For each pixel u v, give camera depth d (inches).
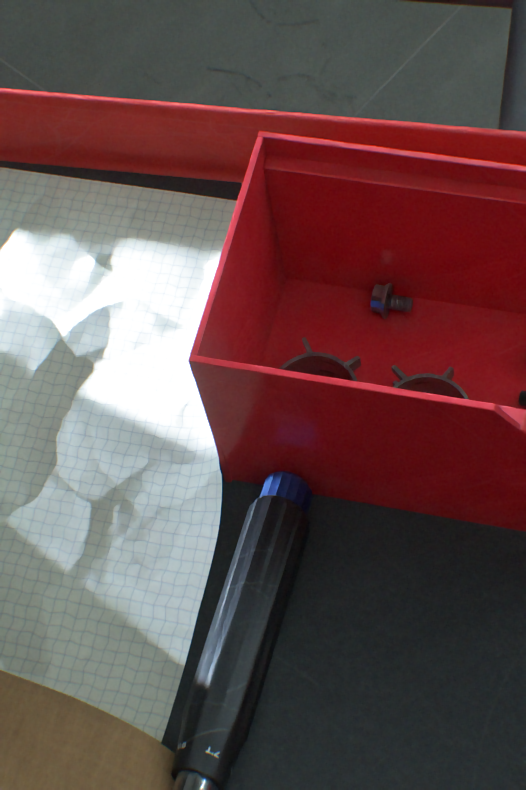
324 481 28.98
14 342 31.61
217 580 28.74
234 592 27.57
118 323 31.59
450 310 30.85
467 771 26.60
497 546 28.53
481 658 27.54
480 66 77.92
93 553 29.17
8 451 30.42
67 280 32.23
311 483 29.13
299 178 29.63
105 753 26.76
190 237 32.46
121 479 29.88
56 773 26.59
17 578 28.99
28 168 33.79
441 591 28.22
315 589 28.47
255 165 29.25
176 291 31.84
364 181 29.30
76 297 32.01
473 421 26.61
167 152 33.15
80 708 27.10
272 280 30.79
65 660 28.20
